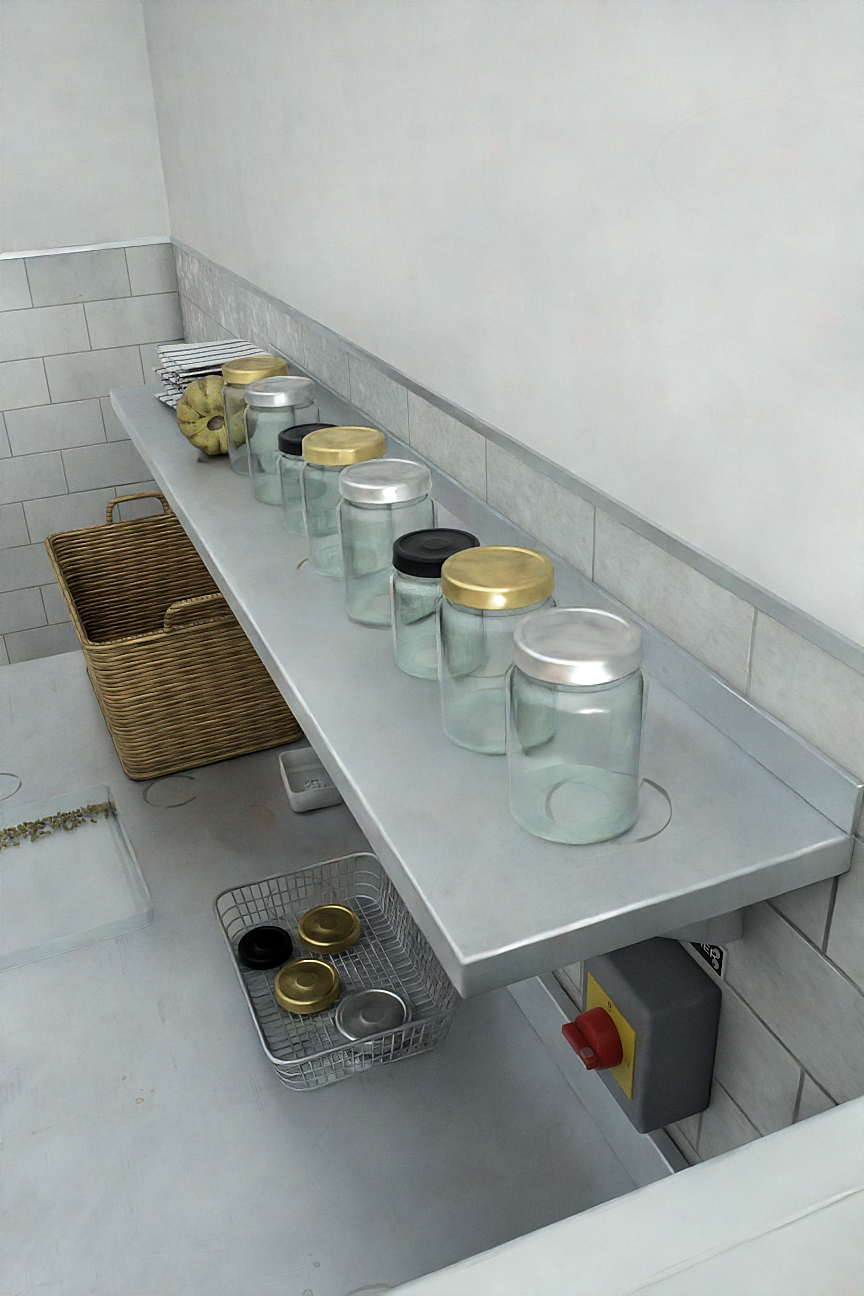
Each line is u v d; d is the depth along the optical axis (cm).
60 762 168.0
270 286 164.8
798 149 57.7
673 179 68.3
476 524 107.6
